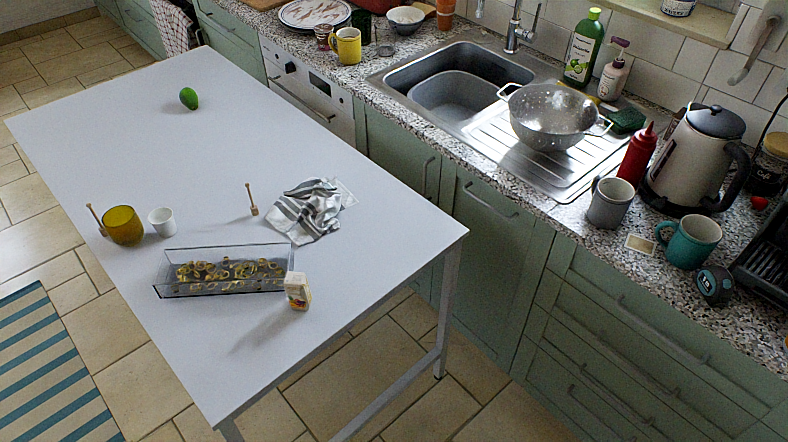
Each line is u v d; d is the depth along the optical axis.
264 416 1.786
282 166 1.485
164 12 2.497
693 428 1.206
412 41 1.799
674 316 1.086
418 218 1.333
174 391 1.855
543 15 1.656
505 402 1.811
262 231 1.307
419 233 1.296
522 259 1.404
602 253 1.130
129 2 3.159
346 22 1.862
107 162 1.507
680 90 1.437
